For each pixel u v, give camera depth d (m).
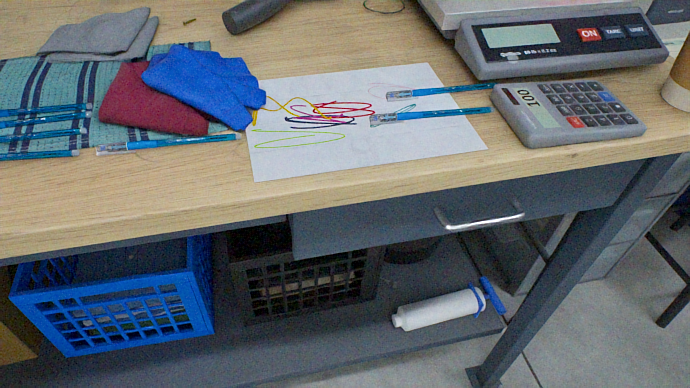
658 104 0.551
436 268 1.219
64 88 0.547
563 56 0.559
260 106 0.521
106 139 0.485
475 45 0.557
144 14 0.640
